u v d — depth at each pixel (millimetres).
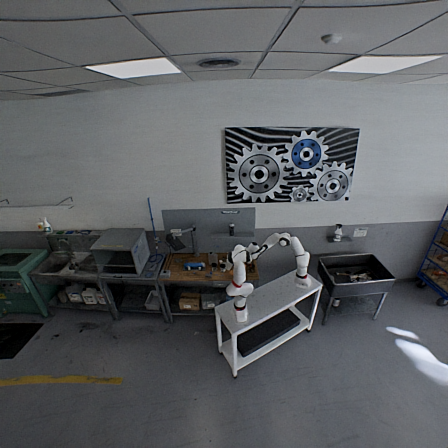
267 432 1854
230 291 1991
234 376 2288
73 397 2133
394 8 687
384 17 744
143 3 612
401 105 2379
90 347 2656
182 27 814
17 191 2850
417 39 965
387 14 723
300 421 1917
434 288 3055
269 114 2467
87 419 1970
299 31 885
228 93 2376
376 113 2427
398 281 3528
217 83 2332
